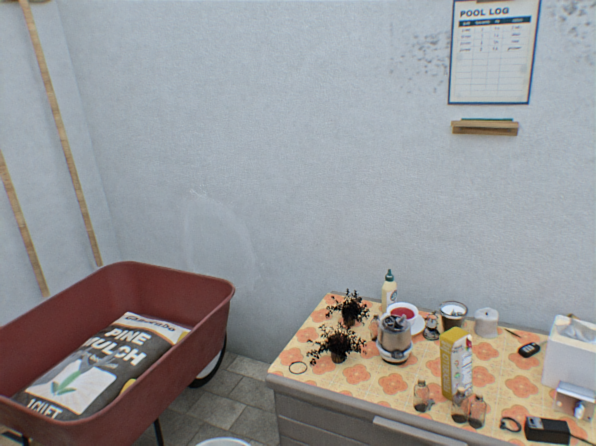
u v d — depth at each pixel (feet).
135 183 7.245
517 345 4.781
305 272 6.444
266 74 5.532
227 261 7.022
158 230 7.432
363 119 5.222
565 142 4.432
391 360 4.591
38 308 5.696
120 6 6.075
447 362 3.971
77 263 7.345
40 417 4.021
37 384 5.256
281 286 6.740
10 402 4.200
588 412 3.816
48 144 6.674
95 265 7.662
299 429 4.743
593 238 4.652
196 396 6.934
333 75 5.176
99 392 5.046
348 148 5.438
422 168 5.142
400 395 4.268
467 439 3.802
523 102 4.445
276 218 6.301
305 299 6.635
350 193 5.657
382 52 4.849
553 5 4.062
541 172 4.626
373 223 5.678
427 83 4.773
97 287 6.420
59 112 6.493
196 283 6.172
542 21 4.142
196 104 6.149
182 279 6.269
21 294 6.571
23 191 6.424
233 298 7.281
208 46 5.730
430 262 5.545
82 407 4.897
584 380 4.011
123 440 4.461
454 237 5.291
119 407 4.235
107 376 5.226
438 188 5.151
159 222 7.350
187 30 5.773
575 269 4.844
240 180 6.319
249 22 5.371
